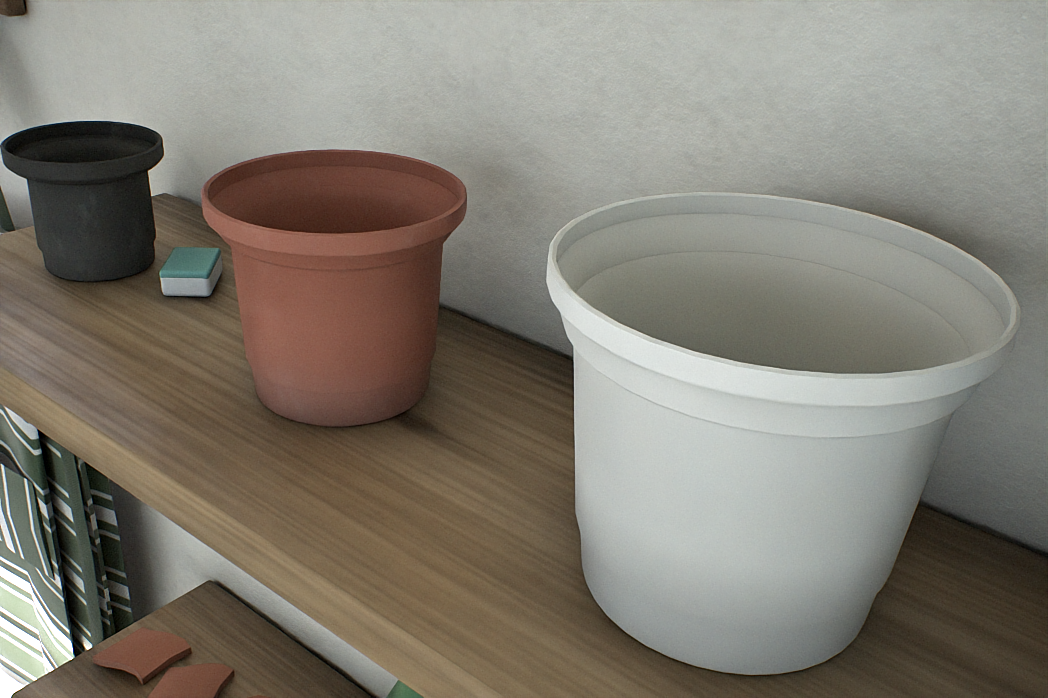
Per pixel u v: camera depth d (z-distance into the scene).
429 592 0.363
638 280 0.376
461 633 0.346
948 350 0.332
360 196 0.491
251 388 0.481
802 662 0.335
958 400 0.288
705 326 0.395
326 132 0.590
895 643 0.353
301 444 0.442
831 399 0.265
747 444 0.285
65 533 0.898
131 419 0.453
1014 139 0.363
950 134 0.376
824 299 0.380
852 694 0.331
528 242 0.521
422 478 0.424
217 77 0.637
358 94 0.563
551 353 0.526
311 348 0.431
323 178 0.491
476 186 0.530
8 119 0.824
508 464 0.436
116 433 0.443
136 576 0.961
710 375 0.269
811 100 0.404
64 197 0.548
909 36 0.373
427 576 0.371
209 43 0.631
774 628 0.323
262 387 0.459
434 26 0.513
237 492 0.410
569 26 0.463
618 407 0.307
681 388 0.279
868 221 0.371
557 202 0.500
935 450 0.312
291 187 0.485
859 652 0.348
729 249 0.388
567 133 0.483
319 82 0.580
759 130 0.422
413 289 0.436
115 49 0.697
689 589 0.319
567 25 0.463
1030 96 0.355
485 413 0.471
